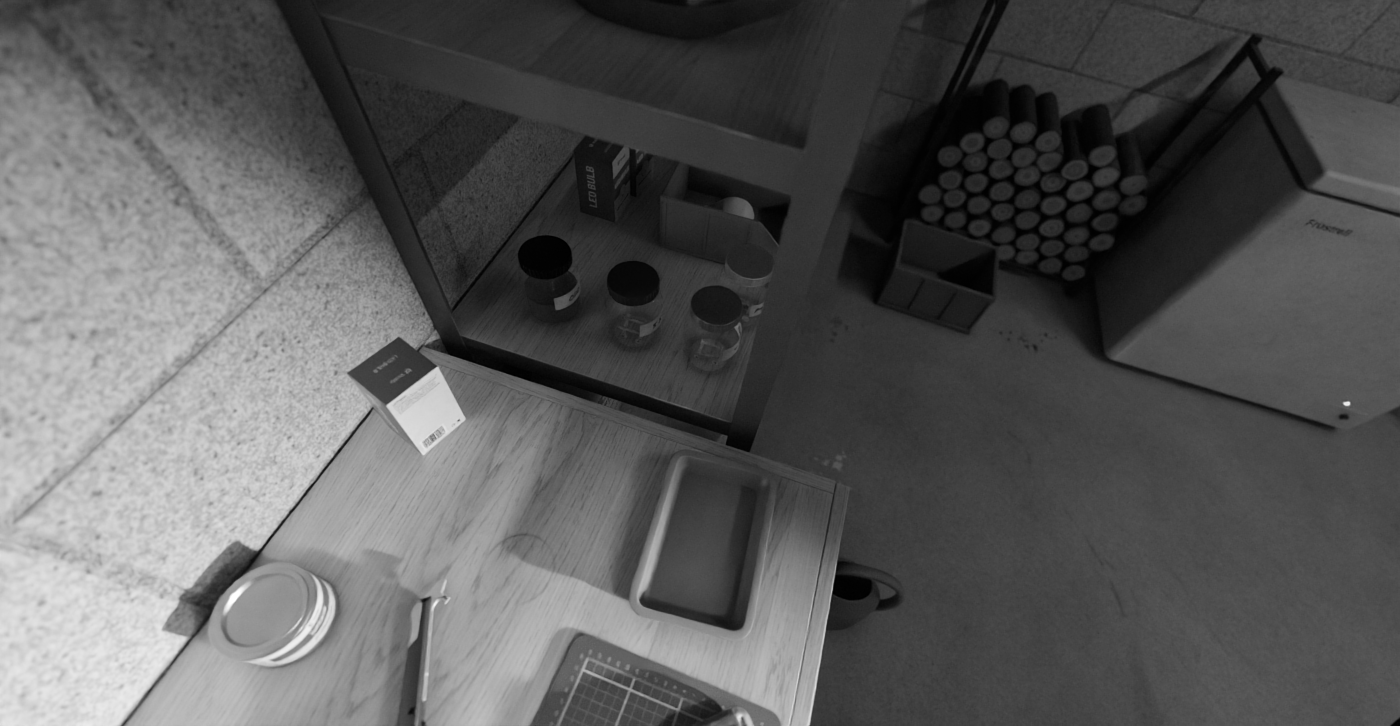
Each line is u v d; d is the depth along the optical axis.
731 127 0.403
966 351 2.037
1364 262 1.526
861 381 1.904
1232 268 1.645
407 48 0.424
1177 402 2.018
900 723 1.343
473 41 0.427
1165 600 1.594
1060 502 1.732
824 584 0.623
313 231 0.519
